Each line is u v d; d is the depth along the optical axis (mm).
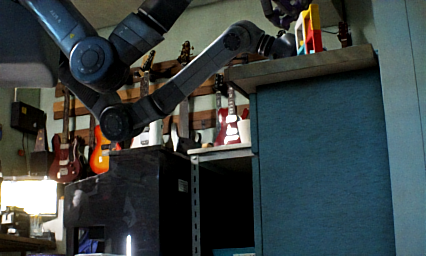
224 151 2703
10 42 1532
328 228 1277
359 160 1285
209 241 3280
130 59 1349
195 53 5631
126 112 1795
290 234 1307
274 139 1373
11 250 5219
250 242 2918
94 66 1310
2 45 1531
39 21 1388
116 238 2575
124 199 2603
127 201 2595
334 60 1286
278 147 1365
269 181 1355
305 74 1358
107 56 1308
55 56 1643
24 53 1540
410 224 1146
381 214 1239
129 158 2640
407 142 1185
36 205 5459
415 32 1228
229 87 5046
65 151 5457
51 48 1597
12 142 5778
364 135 1293
